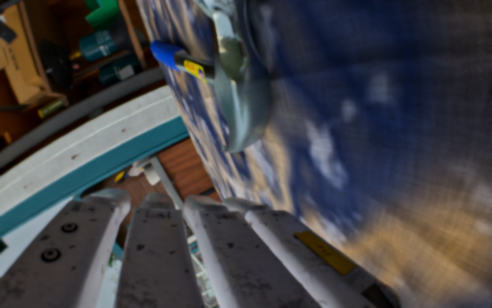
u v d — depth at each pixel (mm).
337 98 63
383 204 63
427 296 50
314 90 71
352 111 60
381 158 56
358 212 78
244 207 74
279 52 77
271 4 65
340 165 77
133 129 547
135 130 551
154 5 240
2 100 402
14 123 451
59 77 425
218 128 232
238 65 75
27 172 399
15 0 156
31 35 331
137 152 578
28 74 351
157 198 65
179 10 157
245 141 111
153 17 287
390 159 53
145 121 560
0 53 318
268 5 67
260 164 163
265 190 184
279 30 70
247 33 71
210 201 74
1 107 375
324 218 108
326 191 95
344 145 70
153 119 570
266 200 196
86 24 651
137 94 852
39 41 371
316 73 66
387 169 56
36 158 410
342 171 78
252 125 98
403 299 65
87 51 457
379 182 61
